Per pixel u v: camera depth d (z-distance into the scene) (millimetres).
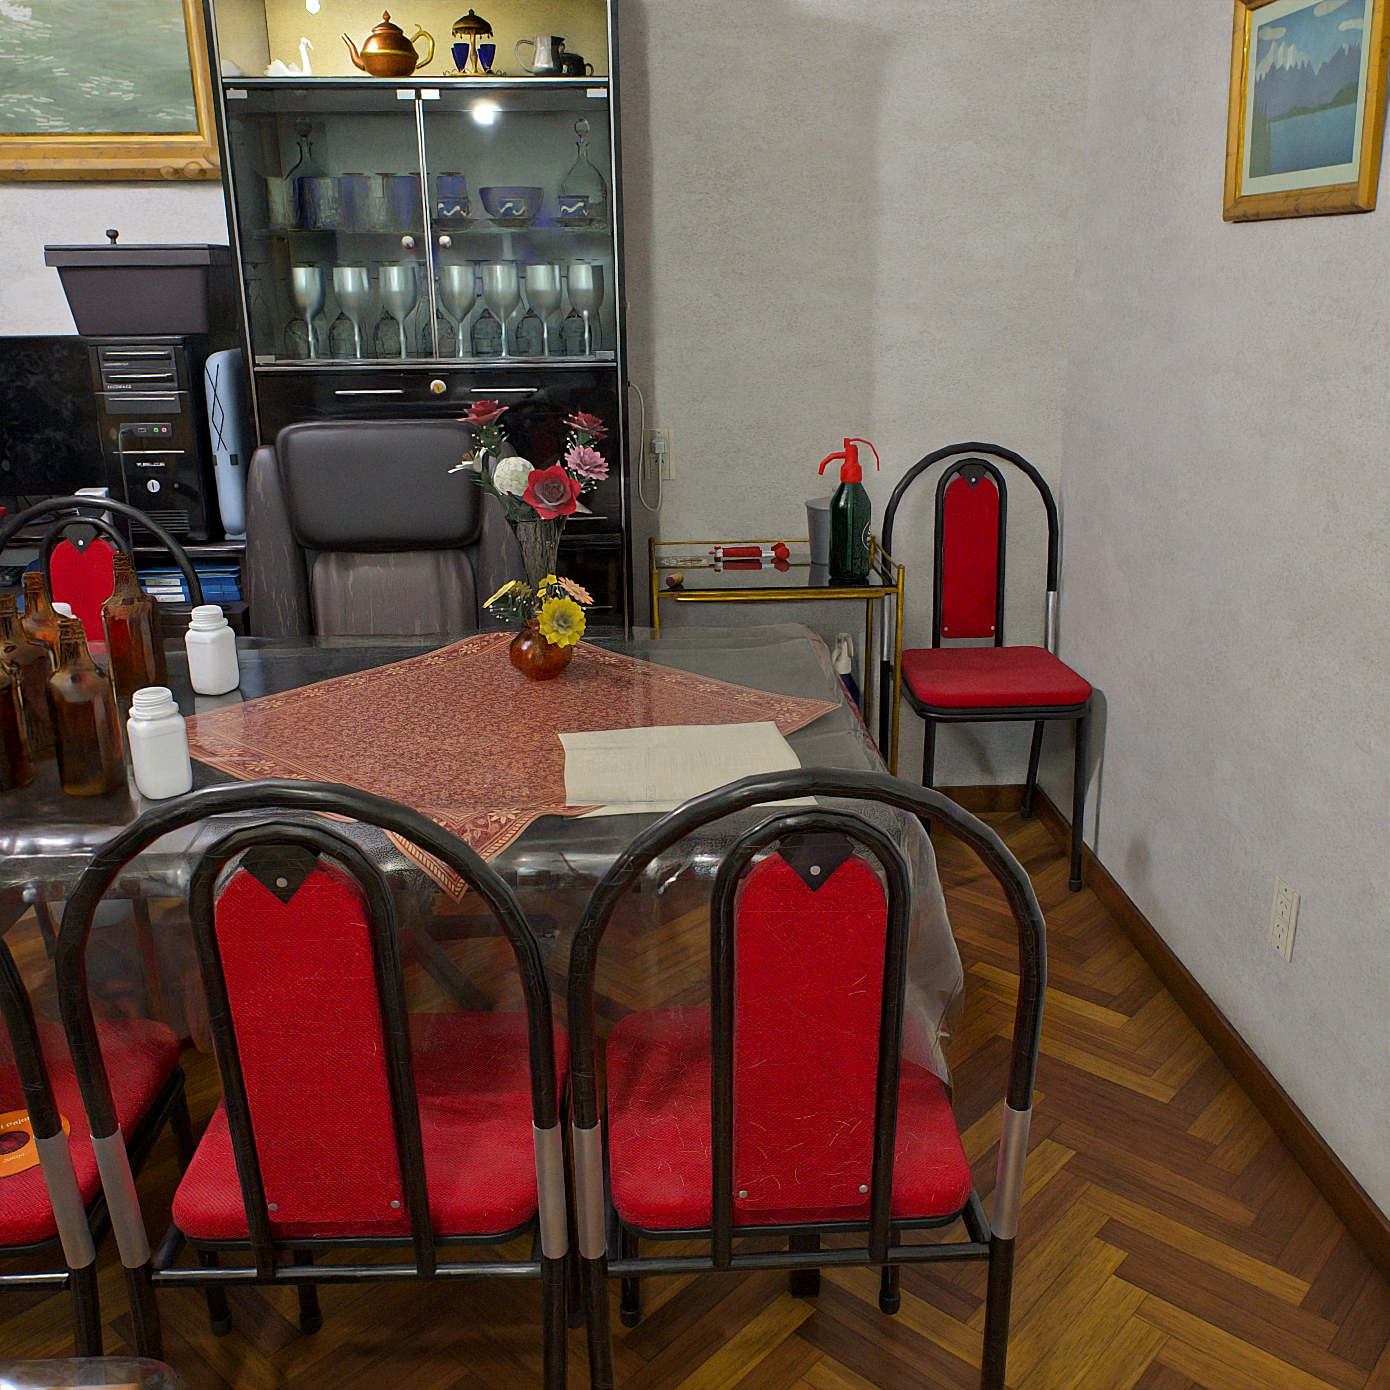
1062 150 3007
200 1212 1309
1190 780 2516
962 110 2970
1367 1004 1919
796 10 2890
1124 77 2755
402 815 1093
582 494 2766
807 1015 1185
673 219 3006
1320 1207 2011
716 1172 1256
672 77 2916
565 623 1996
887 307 3090
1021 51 2940
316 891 1115
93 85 2844
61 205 2926
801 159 2982
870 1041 1201
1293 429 2090
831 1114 1233
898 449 3192
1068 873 3128
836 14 2896
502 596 2019
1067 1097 2283
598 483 2761
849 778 1095
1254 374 2216
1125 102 2753
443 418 2703
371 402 2686
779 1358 1742
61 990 1152
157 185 2925
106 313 2600
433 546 2553
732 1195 1279
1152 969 2689
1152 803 2705
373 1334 1788
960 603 3226
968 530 3192
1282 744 2152
